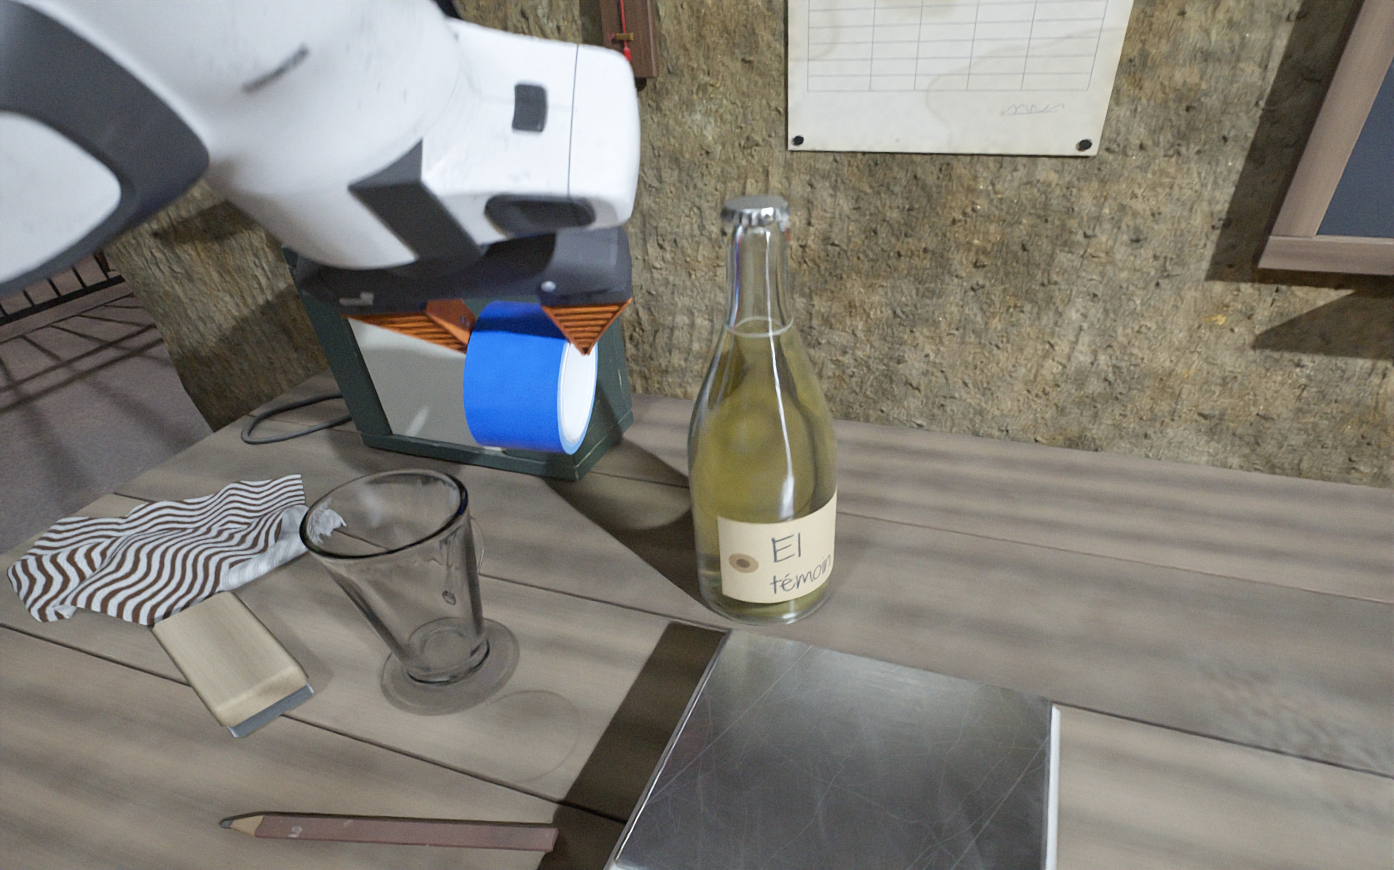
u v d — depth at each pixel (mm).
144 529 642
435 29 217
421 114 215
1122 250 570
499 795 419
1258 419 611
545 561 583
